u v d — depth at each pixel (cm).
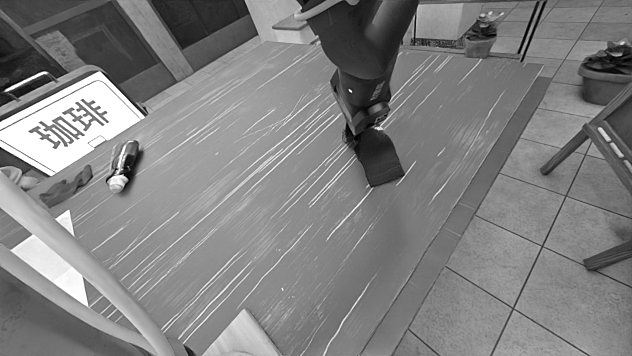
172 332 37.3
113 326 10.9
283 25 162.3
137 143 77.1
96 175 76.2
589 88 127.5
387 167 46.7
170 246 48.9
